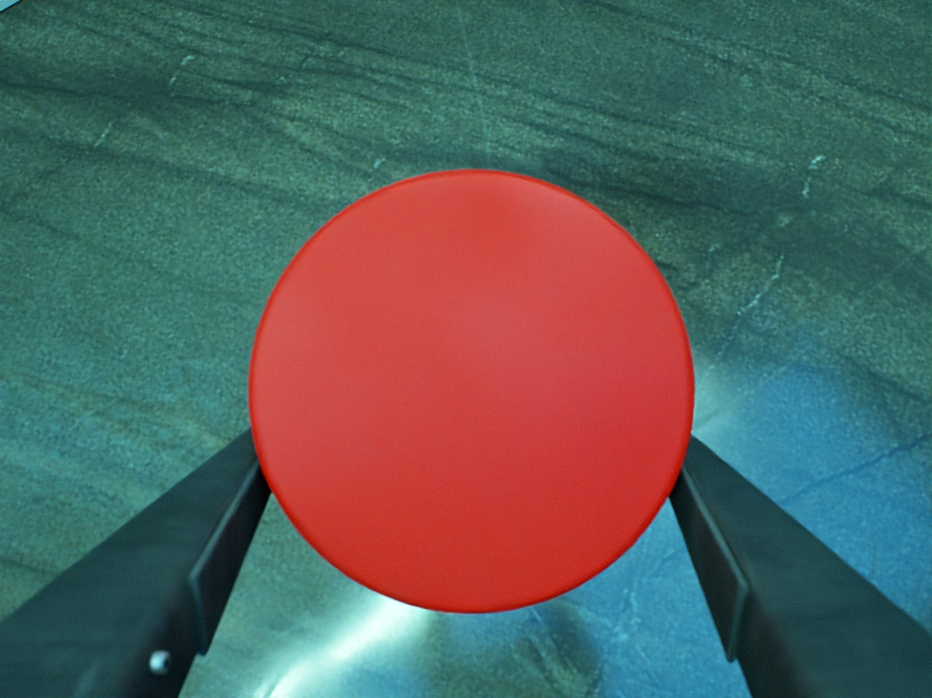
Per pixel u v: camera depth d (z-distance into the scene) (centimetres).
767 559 11.4
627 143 40.2
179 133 41.1
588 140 40.3
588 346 13.3
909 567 33.8
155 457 36.2
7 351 37.9
